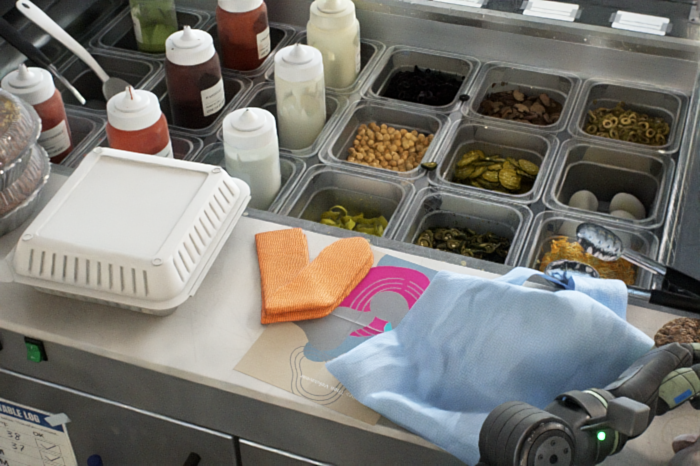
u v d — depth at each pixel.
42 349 1.205
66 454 1.351
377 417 1.011
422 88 1.625
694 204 1.282
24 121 1.253
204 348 1.088
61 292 1.140
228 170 1.395
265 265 1.179
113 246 1.105
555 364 0.991
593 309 0.999
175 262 1.095
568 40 1.597
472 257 1.321
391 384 1.029
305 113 1.516
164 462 1.277
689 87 1.578
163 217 1.141
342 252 1.193
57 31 1.645
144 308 1.112
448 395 1.023
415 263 1.186
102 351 1.096
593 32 1.578
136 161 1.223
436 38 1.684
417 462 1.088
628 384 0.884
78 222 1.138
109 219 1.141
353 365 1.033
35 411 1.309
